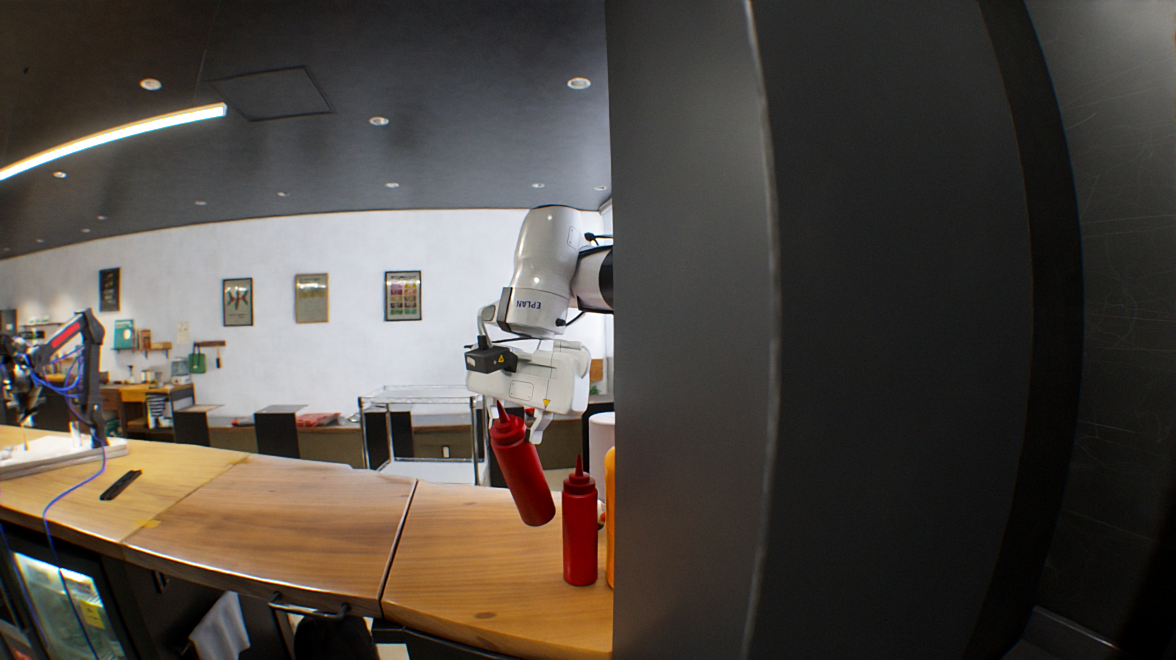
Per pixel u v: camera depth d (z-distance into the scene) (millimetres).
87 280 3098
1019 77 268
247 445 3286
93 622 527
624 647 425
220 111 887
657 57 307
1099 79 226
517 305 570
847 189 207
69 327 807
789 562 211
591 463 864
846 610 227
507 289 582
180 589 737
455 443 3713
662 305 330
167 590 685
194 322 3504
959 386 240
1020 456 277
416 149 2488
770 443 204
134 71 1016
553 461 3913
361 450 3533
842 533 219
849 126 207
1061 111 296
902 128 218
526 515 619
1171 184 169
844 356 211
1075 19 225
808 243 202
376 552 705
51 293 2935
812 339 205
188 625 723
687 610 284
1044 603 314
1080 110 268
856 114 208
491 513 901
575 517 624
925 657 265
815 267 203
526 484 592
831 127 203
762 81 193
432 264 4041
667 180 309
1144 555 190
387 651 1504
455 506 931
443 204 3869
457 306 4115
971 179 238
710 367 262
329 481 1029
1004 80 257
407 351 4032
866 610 233
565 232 582
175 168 2050
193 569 549
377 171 2811
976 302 242
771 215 198
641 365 376
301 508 851
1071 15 228
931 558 247
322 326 3834
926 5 227
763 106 194
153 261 3338
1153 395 215
